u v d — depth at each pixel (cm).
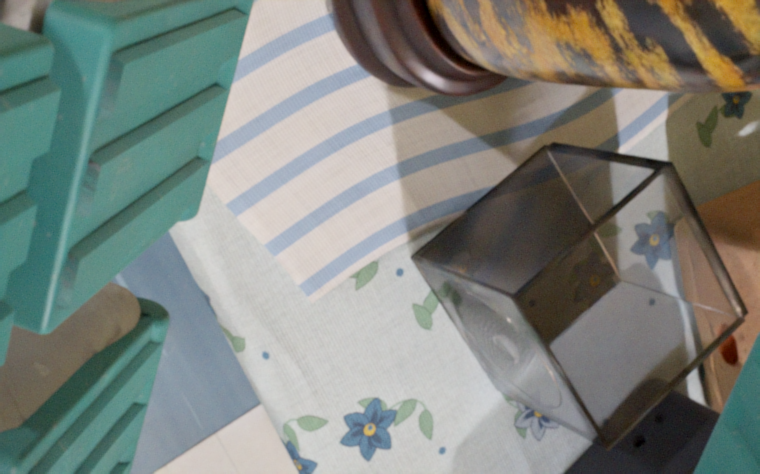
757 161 52.7
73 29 5.5
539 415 49.3
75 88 5.5
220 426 138.7
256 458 141.6
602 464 49.0
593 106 47.9
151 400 134.2
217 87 7.7
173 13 6.3
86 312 7.9
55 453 6.8
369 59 41.5
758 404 7.8
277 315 42.9
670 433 48.2
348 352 44.5
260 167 41.5
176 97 6.9
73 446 7.0
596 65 29.7
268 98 41.3
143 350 8.3
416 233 44.9
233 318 42.4
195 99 7.3
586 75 30.5
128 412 8.5
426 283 45.7
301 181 42.4
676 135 50.3
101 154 5.8
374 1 37.7
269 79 41.2
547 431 49.6
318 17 41.7
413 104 44.1
